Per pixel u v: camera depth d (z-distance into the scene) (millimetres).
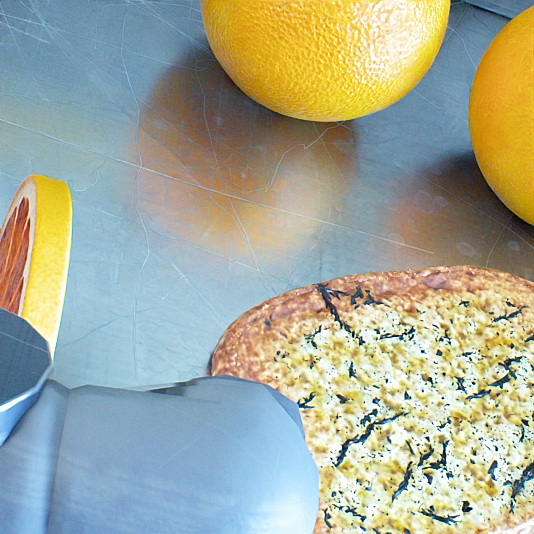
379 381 407
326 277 440
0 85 437
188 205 436
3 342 86
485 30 555
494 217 488
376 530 373
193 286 417
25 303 327
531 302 450
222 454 83
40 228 339
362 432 393
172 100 463
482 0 559
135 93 458
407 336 422
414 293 434
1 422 80
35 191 353
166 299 410
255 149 463
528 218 475
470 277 448
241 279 426
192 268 421
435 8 450
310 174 466
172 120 457
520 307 447
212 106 468
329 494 375
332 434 389
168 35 482
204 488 82
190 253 424
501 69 463
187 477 82
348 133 486
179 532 82
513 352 433
